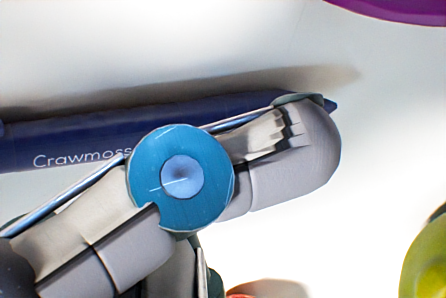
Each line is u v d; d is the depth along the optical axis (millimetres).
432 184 332
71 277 145
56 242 148
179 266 169
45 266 146
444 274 307
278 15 254
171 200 152
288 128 160
